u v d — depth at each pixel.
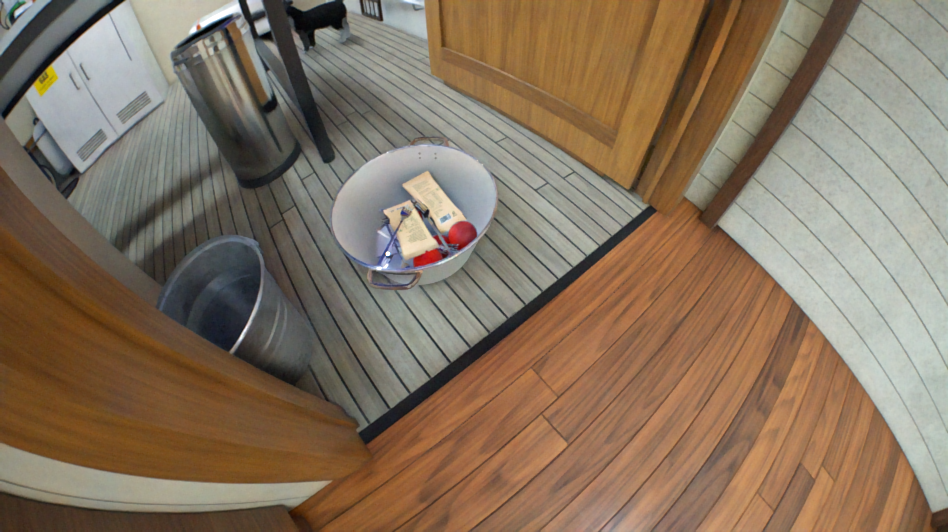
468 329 0.701
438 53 1.070
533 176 0.932
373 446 0.573
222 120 0.657
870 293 0.564
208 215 0.835
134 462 0.124
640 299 0.754
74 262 0.101
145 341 0.155
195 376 0.209
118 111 1.073
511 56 0.874
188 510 0.228
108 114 1.015
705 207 0.899
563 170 0.953
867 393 0.628
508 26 0.797
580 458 0.582
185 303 0.477
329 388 0.620
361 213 0.746
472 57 0.987
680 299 0.759
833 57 0.403
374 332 0.686
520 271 0.775
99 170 1.043
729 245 0.856
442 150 0.757
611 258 0.806
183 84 0.525
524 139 1.018
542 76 0.852
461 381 0.647
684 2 0.442
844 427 0.586
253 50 0.617
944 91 0.198
